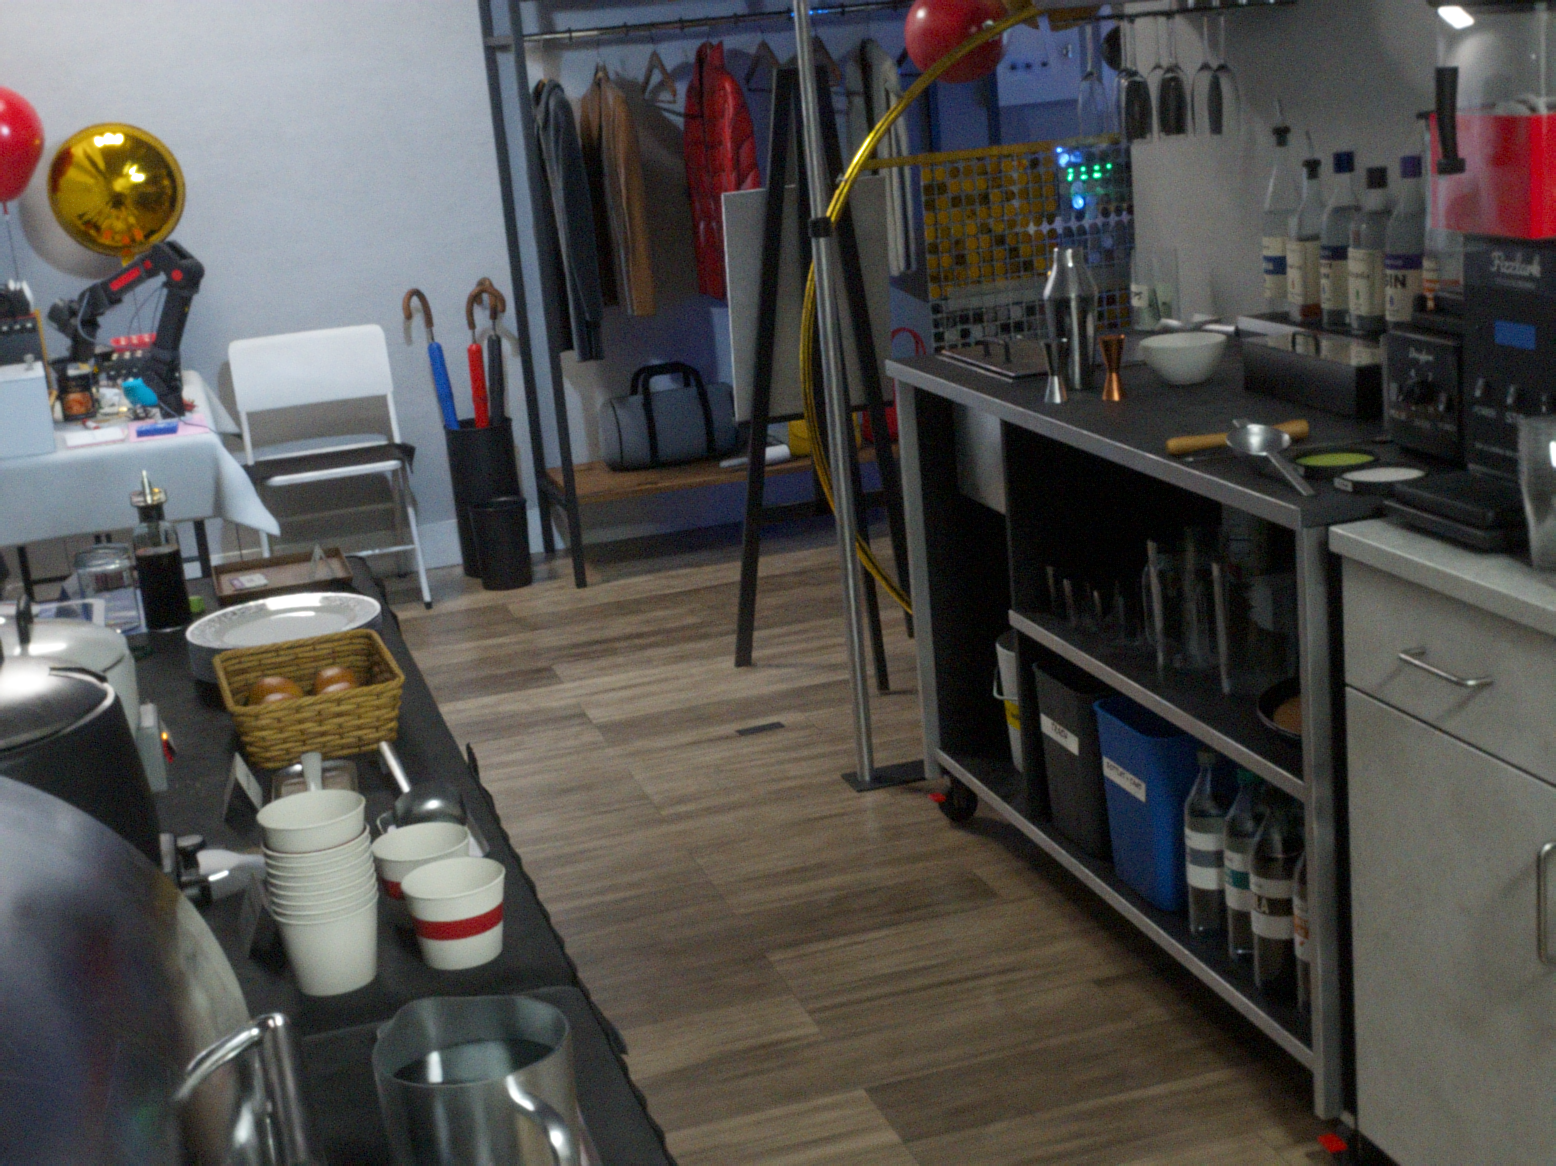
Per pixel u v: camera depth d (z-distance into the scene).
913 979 3.600
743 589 5.371
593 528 6.900
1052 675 3.734
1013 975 3.581
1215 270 4.062
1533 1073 2.399
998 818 4.274
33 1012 0.928
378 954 2.017
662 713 5.127
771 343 5.182
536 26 6.533
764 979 3.651
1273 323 3.600
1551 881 2.308
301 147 6.415
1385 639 2.554
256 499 5.063
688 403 6.610
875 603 5.093
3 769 1.845
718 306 6.876
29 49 6.152
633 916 3.962
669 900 4.020
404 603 6.381
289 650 2.817
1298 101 3.684
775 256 5.114
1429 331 2.803
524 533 6.415
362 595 3.292
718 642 5.676
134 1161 0.865
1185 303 4.200
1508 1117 2.462
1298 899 2.959
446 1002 1.432
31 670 1.971
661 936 3.863
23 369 5.080
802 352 4.496
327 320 6.542
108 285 5.202
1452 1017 2.543
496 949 1.987
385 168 6.496
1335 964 2.808
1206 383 3.516
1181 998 3.446
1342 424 3.102
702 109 6.497
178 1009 1.064
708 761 4.761
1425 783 2.519
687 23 6.347
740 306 5.153
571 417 6.818
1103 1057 3.278
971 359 3.886
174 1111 0.946
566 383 6.790
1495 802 2.386
